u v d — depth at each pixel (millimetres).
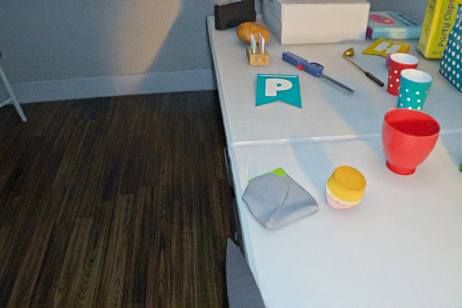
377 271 536
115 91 2619
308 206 629
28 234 1607
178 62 2571
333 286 518
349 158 754
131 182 1890
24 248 1543
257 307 483
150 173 1946
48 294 1367
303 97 960
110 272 1455
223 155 2065
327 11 1222
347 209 639
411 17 1463
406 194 667
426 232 593
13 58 2422
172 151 2098
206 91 2669
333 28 1257
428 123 702
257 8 2423
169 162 2019
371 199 658
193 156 2060
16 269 1455
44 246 1555
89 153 2090
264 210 623
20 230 1625
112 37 2429
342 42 1287
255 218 618
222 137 2204
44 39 2381
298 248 574
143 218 1692
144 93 2649
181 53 2539
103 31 2401
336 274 534
